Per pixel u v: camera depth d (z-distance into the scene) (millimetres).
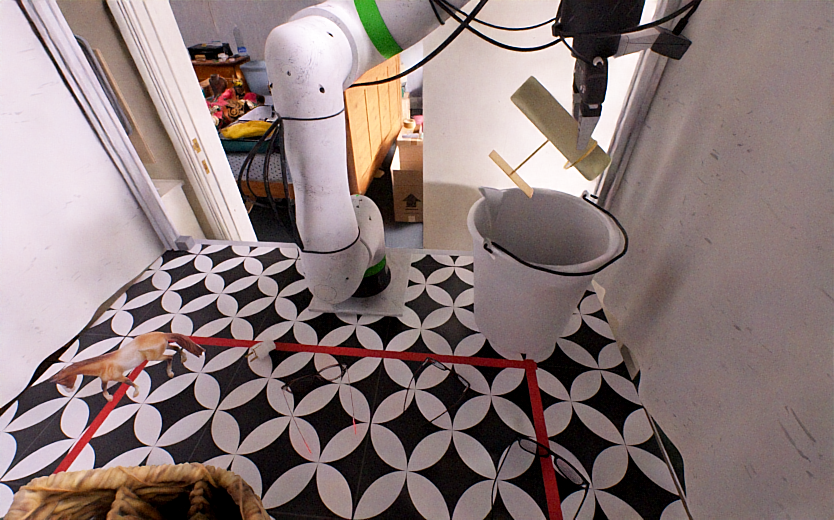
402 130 2973
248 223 1798
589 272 619
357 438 706
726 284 546
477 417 733
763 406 493
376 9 567
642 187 821
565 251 876
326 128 538
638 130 804
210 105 3233
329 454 684
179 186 1466
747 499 504
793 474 442
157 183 1463
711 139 607
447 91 1118
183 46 1312
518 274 677
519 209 877
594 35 449
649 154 792
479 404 755
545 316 744
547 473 651
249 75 4186
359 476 654
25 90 783
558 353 848
